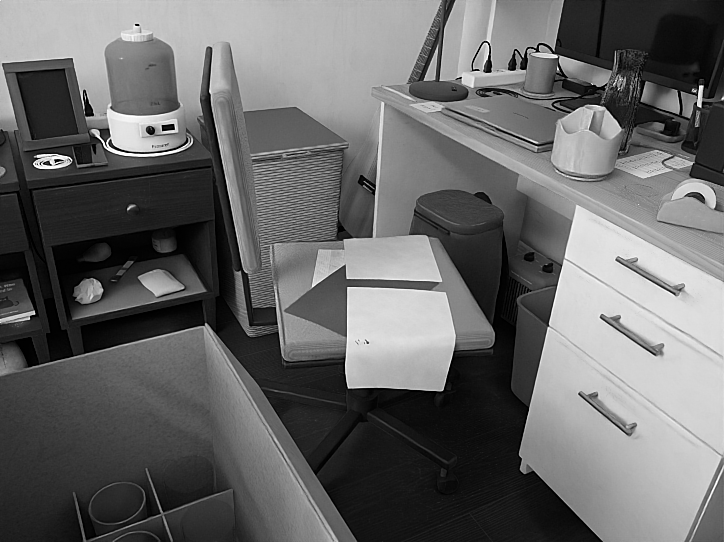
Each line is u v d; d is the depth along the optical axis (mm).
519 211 2280
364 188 2303
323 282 1442
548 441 1452
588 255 1237
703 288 1036
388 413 1759
